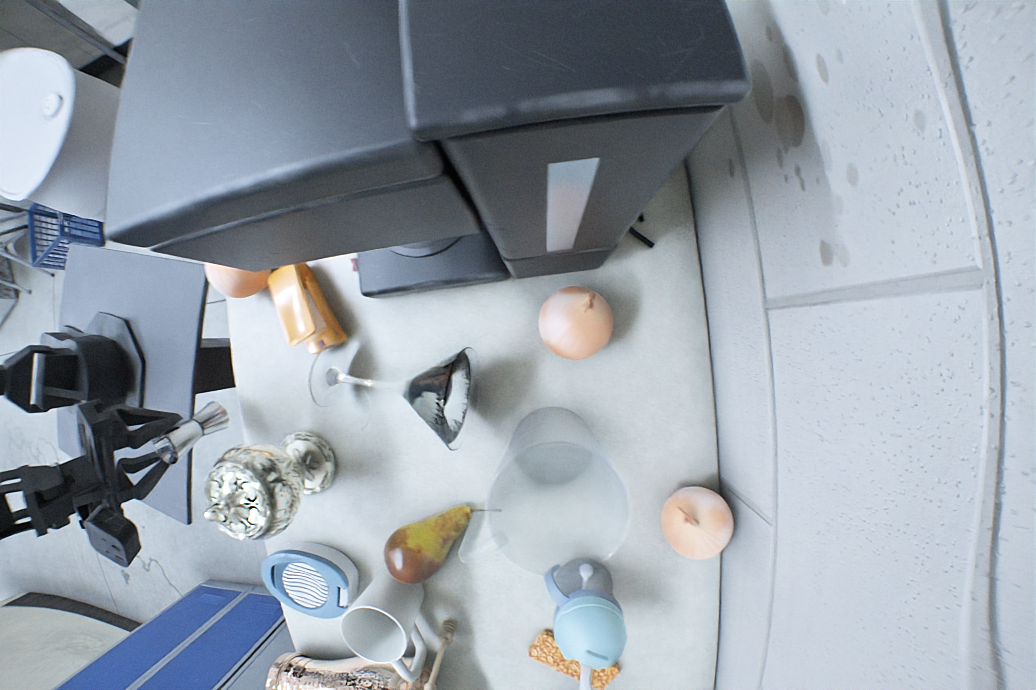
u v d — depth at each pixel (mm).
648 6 101
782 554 299
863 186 181
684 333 430
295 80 125
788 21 200
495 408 451
